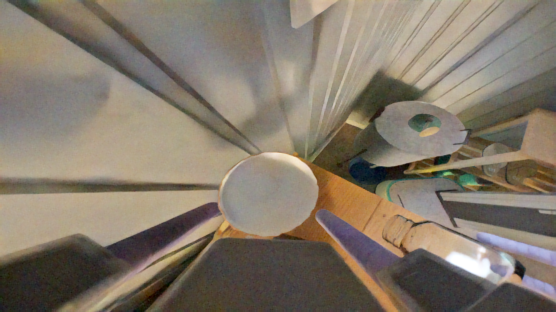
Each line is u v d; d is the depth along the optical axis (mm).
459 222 806
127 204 113
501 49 543
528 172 766
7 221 69
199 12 74
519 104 664
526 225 560
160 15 64
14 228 72
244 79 124
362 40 294
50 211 79
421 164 1127
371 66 574
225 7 81
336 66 276
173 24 69
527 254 151
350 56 300
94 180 91
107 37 61
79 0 52
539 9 436
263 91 154
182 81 89
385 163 830
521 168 782
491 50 558
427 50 653
